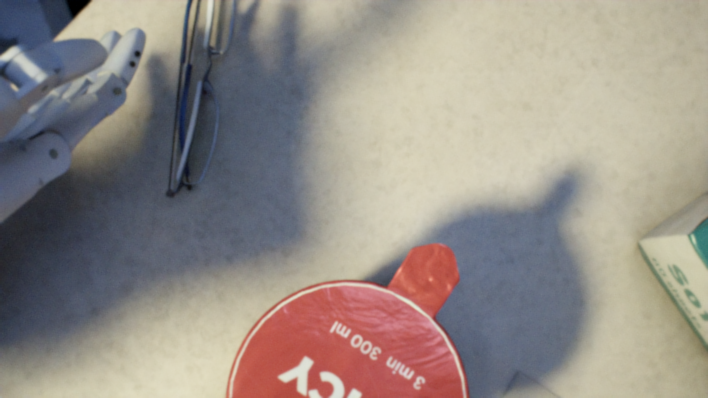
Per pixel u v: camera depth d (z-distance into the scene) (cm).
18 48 24.9
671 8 45.1
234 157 44.3
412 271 32.8
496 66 44.8
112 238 43.9
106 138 44.5
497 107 44.6
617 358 43.1
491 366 43.1
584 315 43.4
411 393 32.4
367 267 43.7
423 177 44.2
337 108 44.6
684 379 43.0
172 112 44.6
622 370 43.1
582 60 44.8
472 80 44.7
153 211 44.0
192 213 44.0
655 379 43.0
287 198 44.1
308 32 45.0
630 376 43.0
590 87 44.6
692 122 44.4
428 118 44.5
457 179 44.2
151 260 43.8
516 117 44.5
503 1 45.2
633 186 44.1
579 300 43.5
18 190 28.5
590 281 43.6
